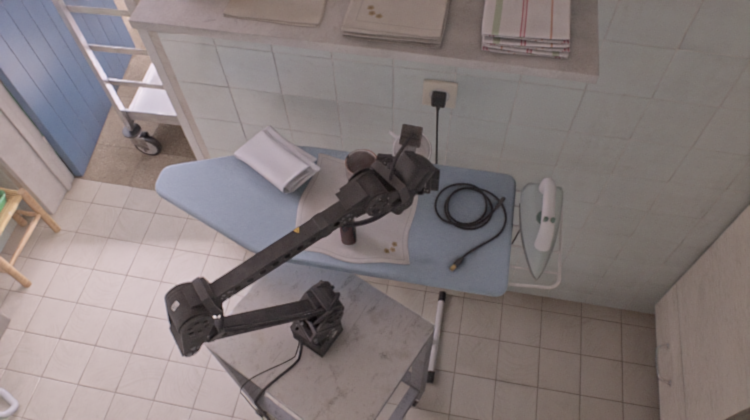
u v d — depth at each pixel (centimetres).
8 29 213.5
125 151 276.8
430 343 159.9
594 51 107.9
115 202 261.6
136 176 268.9
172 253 247.5
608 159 157.3
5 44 212.4
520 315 229.4
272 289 158.5
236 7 116.1
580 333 225.0
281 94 160.4
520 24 105.8
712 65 125.3
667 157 152.2
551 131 152.5
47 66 237.9
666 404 194.8
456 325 227.9
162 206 259.9
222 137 182.9
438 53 108.4
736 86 128.7
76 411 213.4
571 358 220.0
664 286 208.6
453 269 144.7
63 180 259.9
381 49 109.4
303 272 160.9
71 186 266.1
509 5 108.9
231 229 153.3
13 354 225.4
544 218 138.9
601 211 177.8
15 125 226.4
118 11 204.4
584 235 190.7
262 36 112.2
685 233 179.0
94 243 250.7
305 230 109.8
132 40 309.0
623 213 176.5
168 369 221.1
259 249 150.1
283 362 147.3
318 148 166.9
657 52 125.3
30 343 227.5
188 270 243.0
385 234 151.4
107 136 281.9
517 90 142.7
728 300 163.8
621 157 155.7
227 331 115.9
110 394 216.5
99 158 275.0
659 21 118.8
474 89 145.1
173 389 217.1
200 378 219.0
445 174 161.0
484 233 151.0
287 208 156.4
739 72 125.4
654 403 210.4
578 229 188.4
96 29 273.4
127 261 245.8
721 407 158.3
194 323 103.4
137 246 249.5
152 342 226.8
